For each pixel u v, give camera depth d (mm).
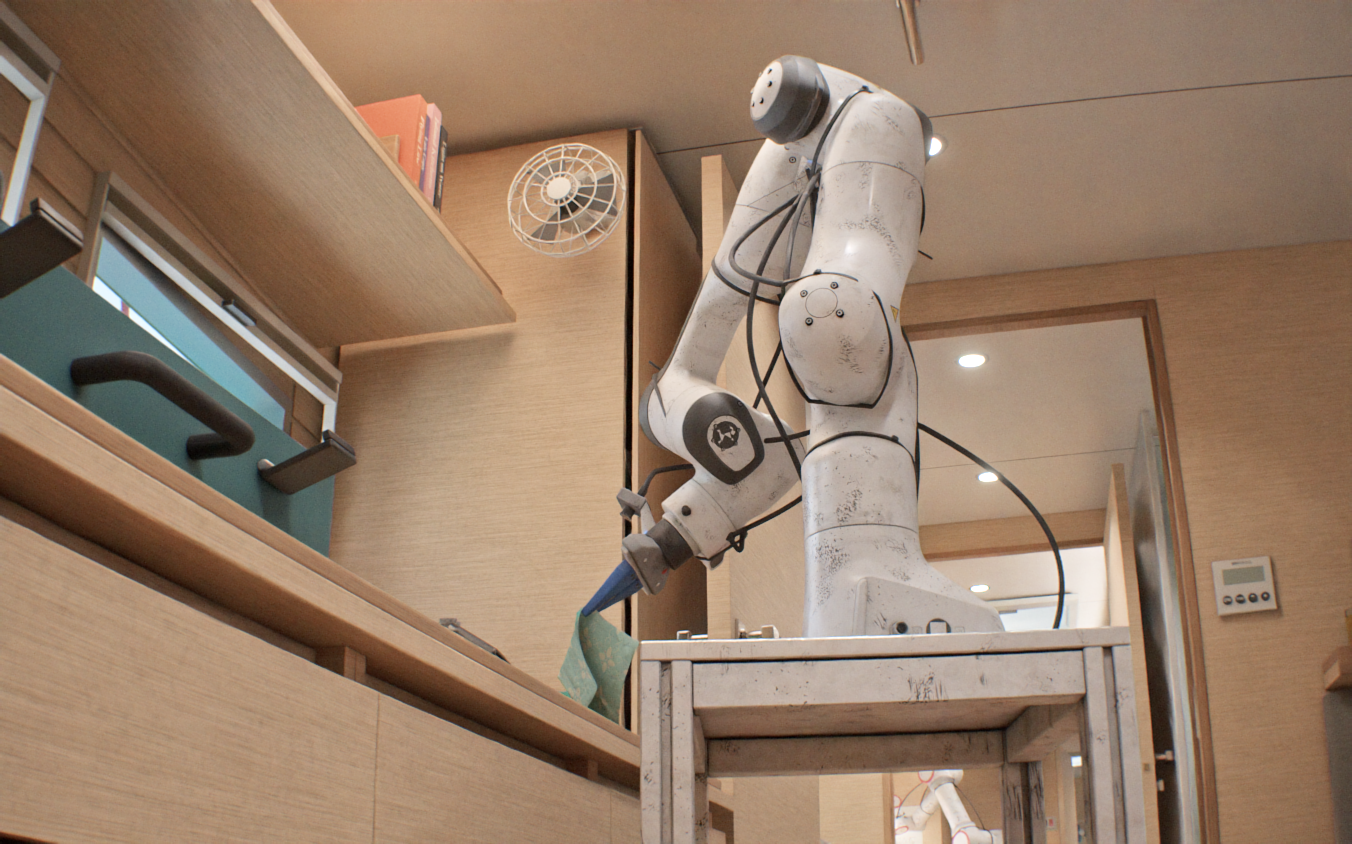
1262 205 2710
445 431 2287
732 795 1945
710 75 2330
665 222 2530
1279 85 2318
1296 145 2497
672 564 1664
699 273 2831
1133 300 2905
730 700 1070
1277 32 2176
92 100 1667
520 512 2200
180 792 696
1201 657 2598
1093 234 2837
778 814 2254
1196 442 2760
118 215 1687
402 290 2189
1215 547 2673
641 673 1079
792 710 1083
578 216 2222
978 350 3371
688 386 1680
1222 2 2111
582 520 2169
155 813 671
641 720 1065
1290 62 2252
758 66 2307
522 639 2121
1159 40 2215
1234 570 2632
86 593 641
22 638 589
